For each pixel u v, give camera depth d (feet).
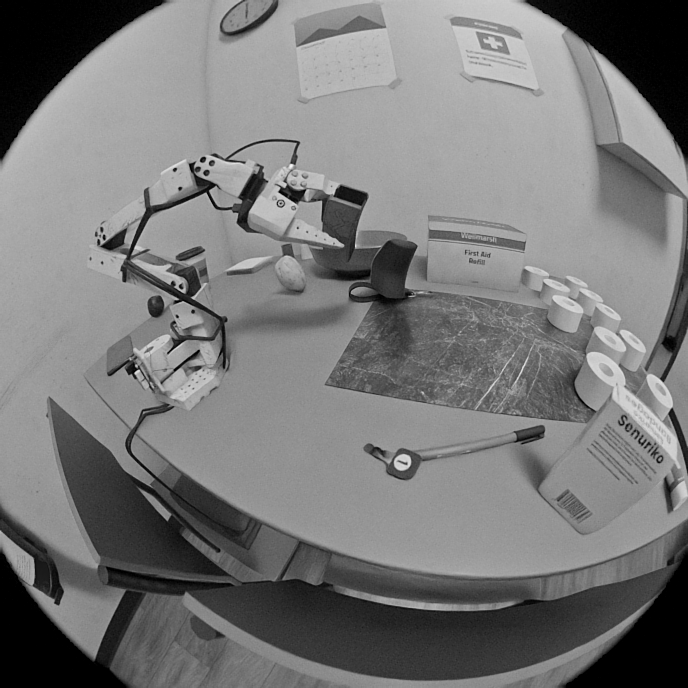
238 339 1.188
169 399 0.811
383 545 0.432
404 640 0.249
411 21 0.564
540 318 1.093
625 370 0.664
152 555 0.402
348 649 0.204
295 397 0.831
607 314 0.855
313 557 2.140
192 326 0.770
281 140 0.621
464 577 0.339
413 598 0.844
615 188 0.832
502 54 0.541
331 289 1.578
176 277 0.662
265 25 0.717
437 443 0.631
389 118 1.425
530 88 0.696
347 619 0.347
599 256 1.324
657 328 1.161
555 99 0.634
